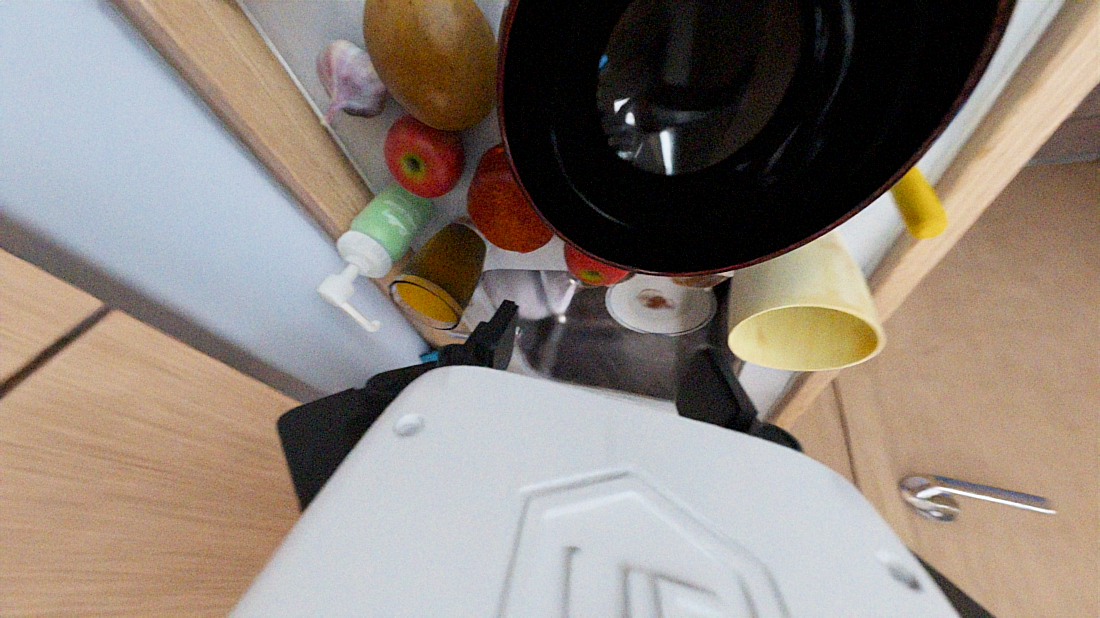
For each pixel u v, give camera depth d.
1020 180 0.808
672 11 0.183
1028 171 0.817
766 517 0.053
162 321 0.317
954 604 0.066
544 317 0.736
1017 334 0.616
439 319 0.377
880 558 0.052
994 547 0.469
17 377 0.163
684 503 0.052
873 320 0.179
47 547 0.165
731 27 0.181
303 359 0.441
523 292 0.629
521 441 0.058
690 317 0.630
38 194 0.251
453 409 0.063
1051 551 0.452
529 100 0.193
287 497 0.270
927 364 0.629
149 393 0.193
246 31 0.278
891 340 0.674
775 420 0.485
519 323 0.632
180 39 0.243
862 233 0.254
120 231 0.289
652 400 0.630
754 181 0.203
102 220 0.279
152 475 0.197
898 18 0.134
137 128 0.293
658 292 0.611
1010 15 0.088
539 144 0.210
